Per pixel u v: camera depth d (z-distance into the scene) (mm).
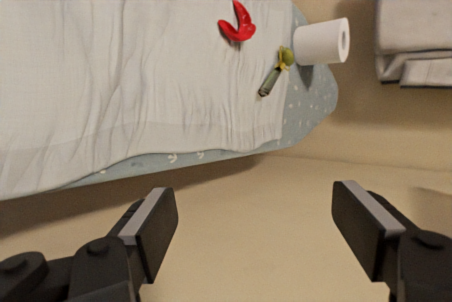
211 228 363
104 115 239
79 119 222
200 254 291
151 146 288
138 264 76
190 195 522
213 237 335
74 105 218
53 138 207
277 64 494
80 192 524
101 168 240
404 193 568
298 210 445
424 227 380
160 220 92
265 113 504
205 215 413
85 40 219
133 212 95
